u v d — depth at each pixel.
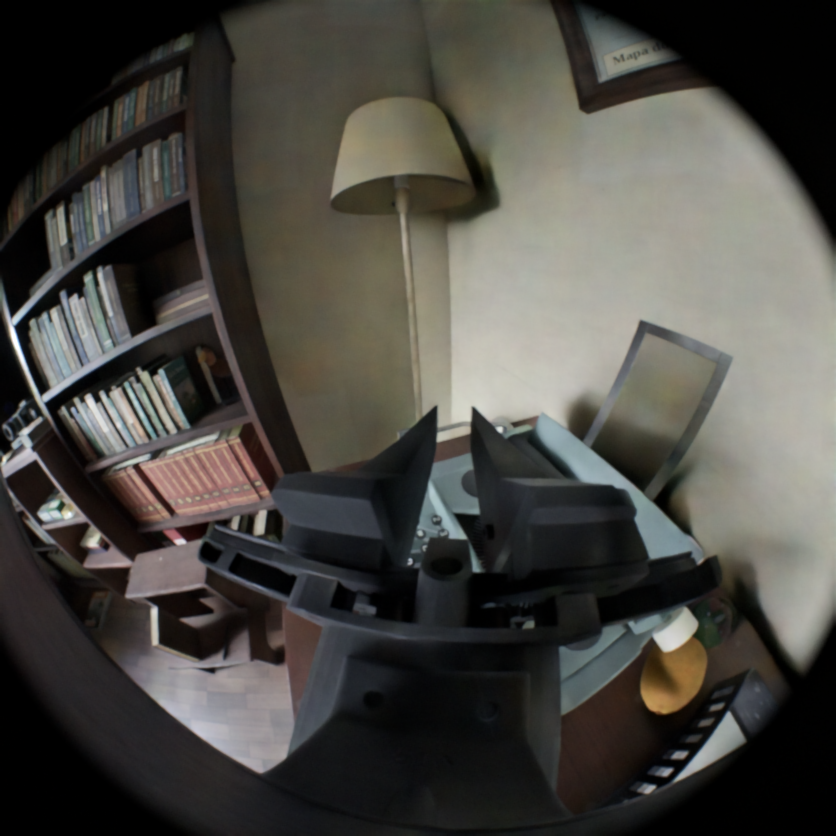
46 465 0.290
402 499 0.076
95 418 0.423
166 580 0.507
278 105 0.325
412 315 0.678
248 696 0.541
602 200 0.245
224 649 0.531
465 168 0.384
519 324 0.588
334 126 0.435
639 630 0.122
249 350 0.605
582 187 0.263
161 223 0.303
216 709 0.454
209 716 0.418
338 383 0.966
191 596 0.722
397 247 0.749
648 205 0.180
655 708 0.082
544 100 0.190
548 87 0.160
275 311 0.746
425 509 0.348
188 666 0.445
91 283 0.259
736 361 0.151
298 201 0.566
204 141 0.224
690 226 0.141
